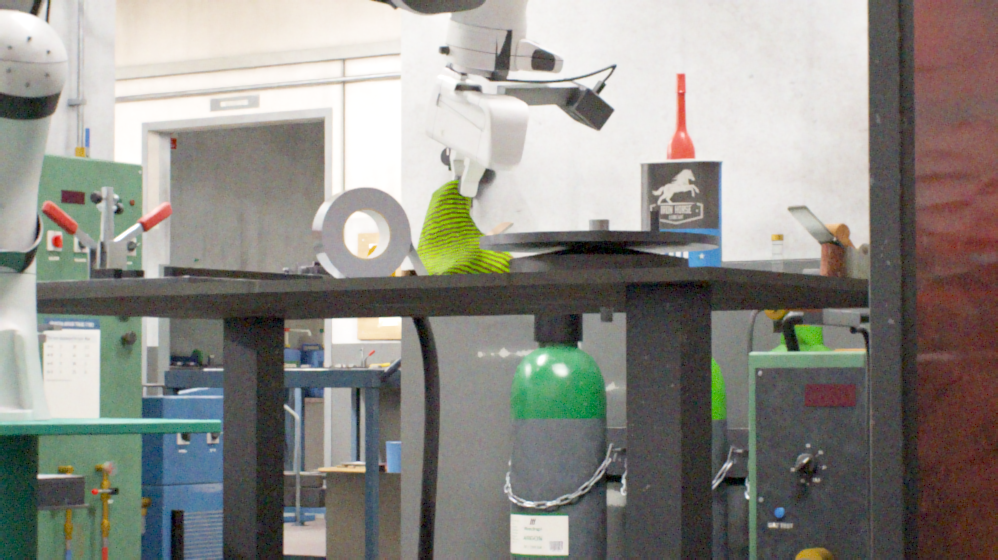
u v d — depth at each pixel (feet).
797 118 16.509
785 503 13.197
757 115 16.676
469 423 17.883
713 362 16.233
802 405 13.162
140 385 22.344
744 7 16.761
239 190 55.622
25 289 7.799
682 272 7.346
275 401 11.160
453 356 17.982
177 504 23.212
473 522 17.833
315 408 55.276
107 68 25.780
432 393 11.169
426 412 11.171
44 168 21.400
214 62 48.126
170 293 8.451
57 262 21.503
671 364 7.620
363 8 46.372
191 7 48.719
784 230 16.533
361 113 46.309
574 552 16.492
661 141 17.082
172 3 48.997
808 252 16.429
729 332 16.735
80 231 9.562
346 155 46.469
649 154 17.131
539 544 16.507
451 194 9.193
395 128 45.861
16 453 7.727
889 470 5.484
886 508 5.485
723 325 16.762
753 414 13.326
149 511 23.145
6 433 7.300
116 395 22.079
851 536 12.977
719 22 16.863
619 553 17.149
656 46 17.131
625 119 17.248
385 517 25.998
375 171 46.080
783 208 16.543
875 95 5.535
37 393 7.774
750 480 13.324
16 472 7.725
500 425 17.734
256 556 11.023
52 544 21.365
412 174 18.243
